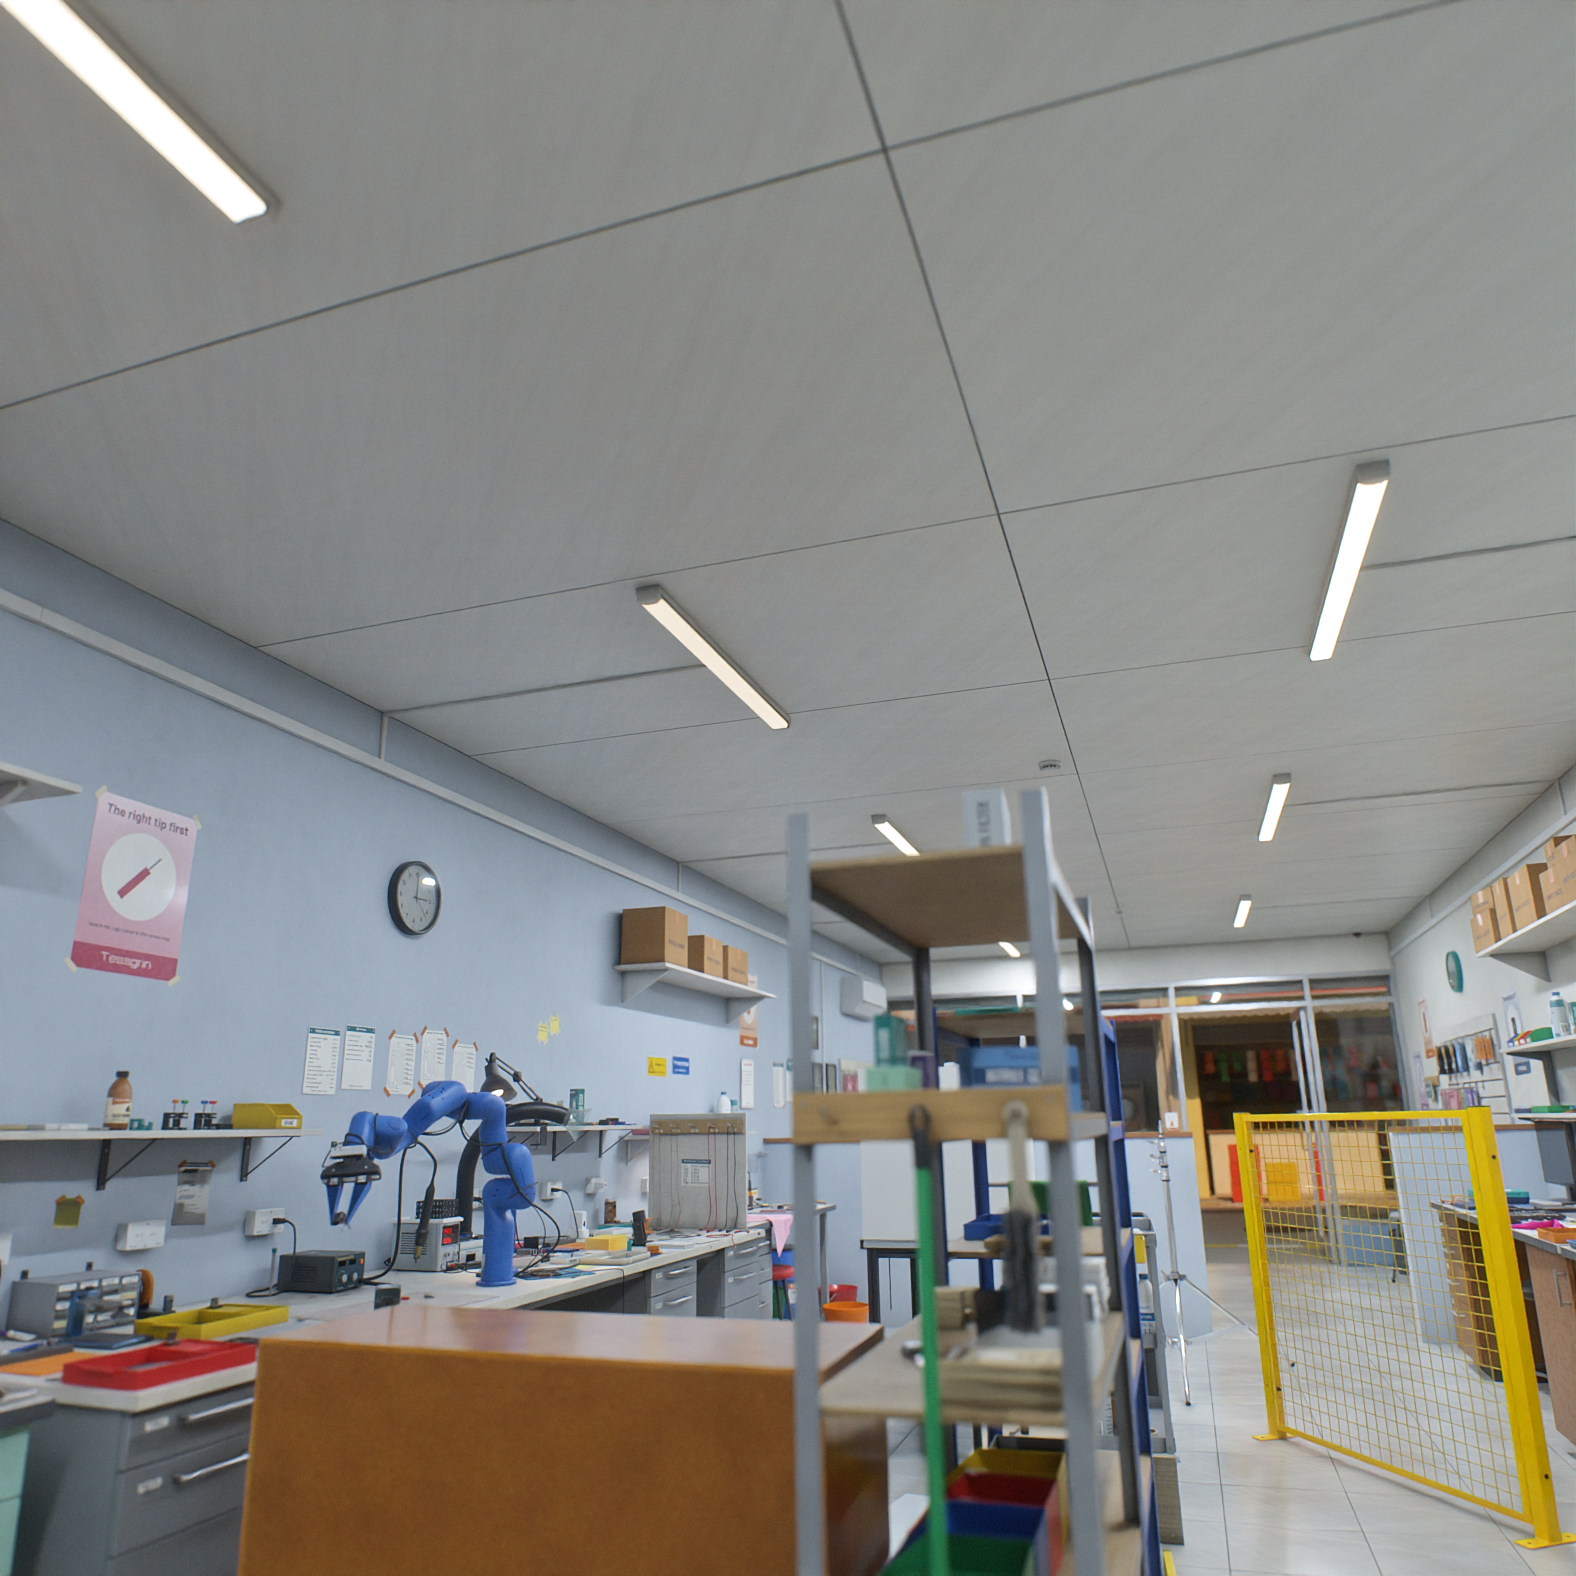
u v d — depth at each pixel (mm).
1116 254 2009
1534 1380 3306
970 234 1959
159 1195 3037
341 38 1574
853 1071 9750
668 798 5348
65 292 2044
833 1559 1702
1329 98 1694
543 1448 1846
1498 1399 4811
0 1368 2207
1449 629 3605
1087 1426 1395
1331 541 3038
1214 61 1634
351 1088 3803
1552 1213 4752
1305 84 1670
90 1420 2045
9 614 2799
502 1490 1848
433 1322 2213
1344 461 2662
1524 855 5821
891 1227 4381
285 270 2009
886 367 2309
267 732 3613
